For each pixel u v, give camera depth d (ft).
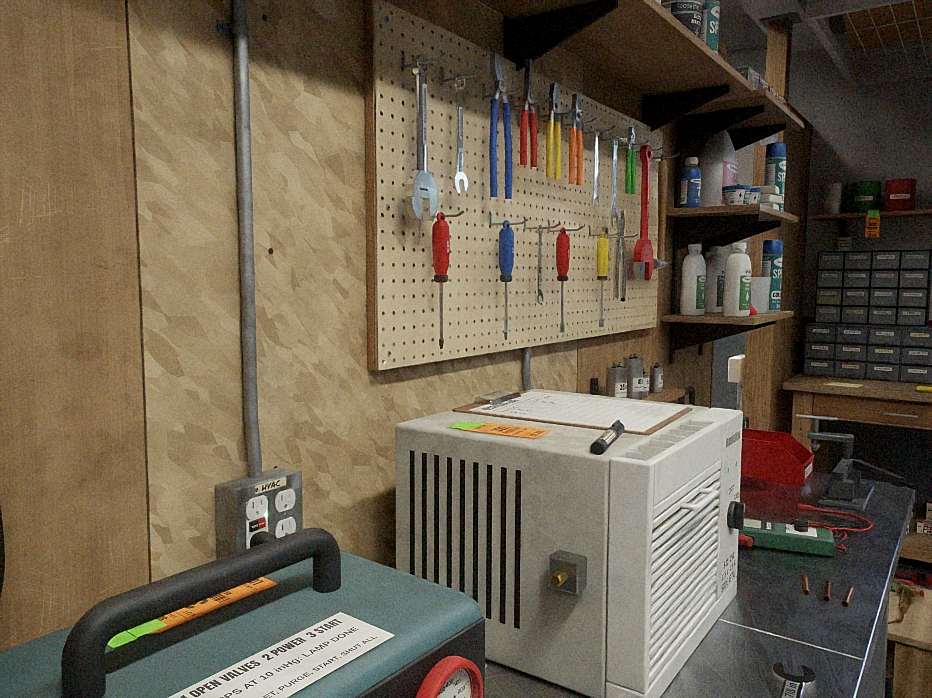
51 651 1.709
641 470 2.718
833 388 11.305
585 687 2.928
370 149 3.609
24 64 2.345
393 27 3.638
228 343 3.034
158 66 2.714
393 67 3.654
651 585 2.837
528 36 4.539
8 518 2.382
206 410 2.965
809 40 12.440
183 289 2.847
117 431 2.662
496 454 3.089
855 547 4.586
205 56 2.872
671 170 7.289
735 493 3.749
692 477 3.135
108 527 2.657
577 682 2.947
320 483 3.519
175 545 2.887
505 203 4.598
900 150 12.322
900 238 12.412
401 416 3.998
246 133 2.977
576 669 2.945
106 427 2.627
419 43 3.810
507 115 4.305
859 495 5.538
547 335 5.163
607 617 2.848
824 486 5.899
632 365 5.956
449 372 4.348
